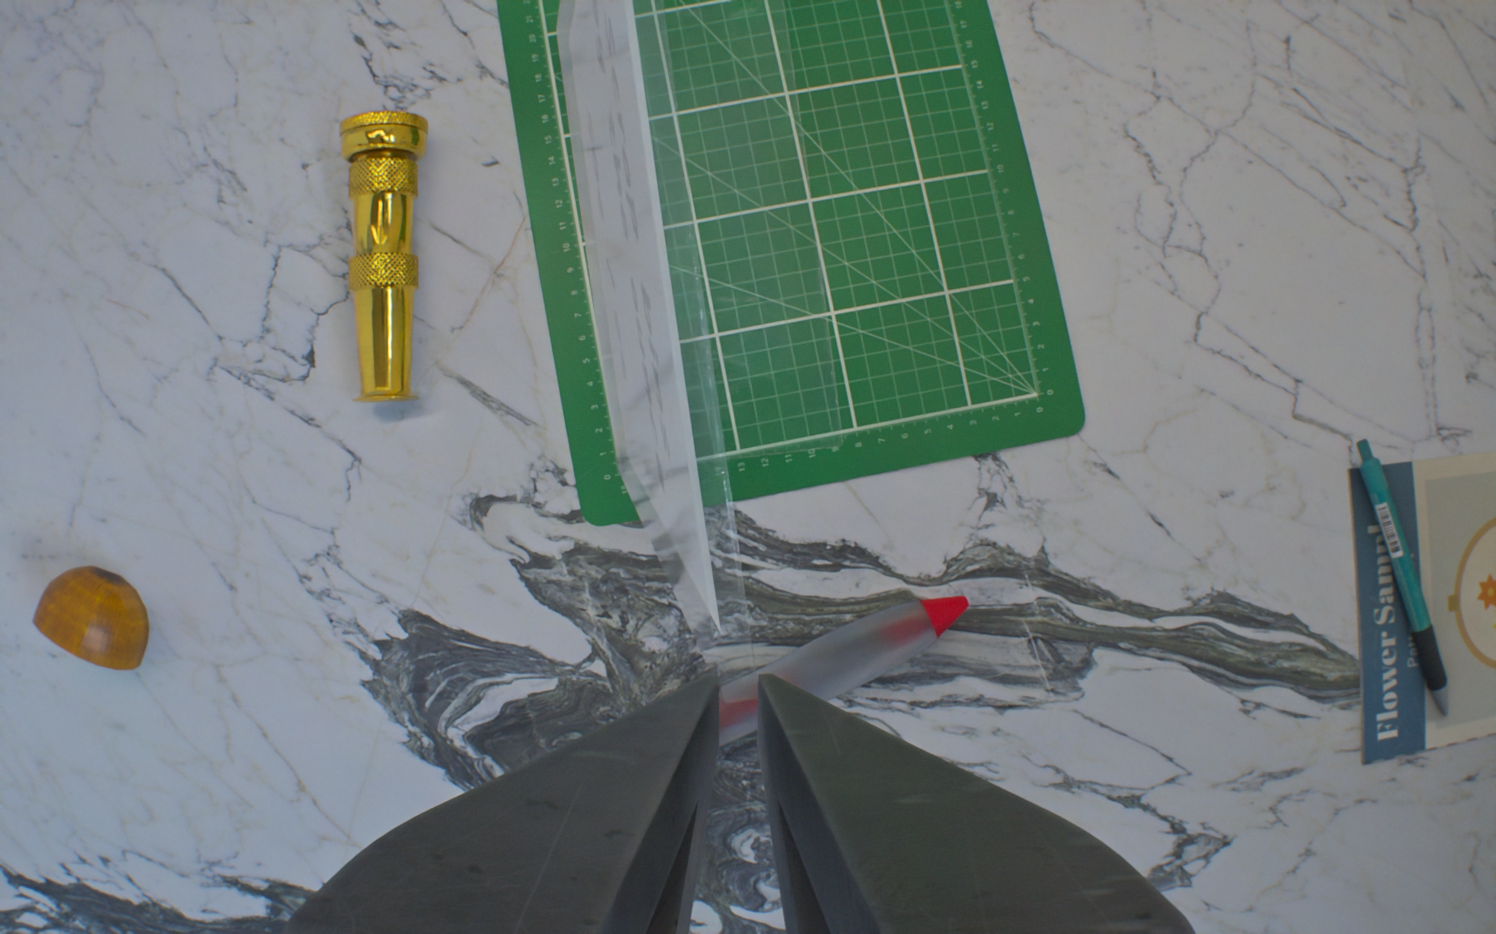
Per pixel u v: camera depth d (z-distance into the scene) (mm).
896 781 102
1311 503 521
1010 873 80
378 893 76
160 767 524
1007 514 523
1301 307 525
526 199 532
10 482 532
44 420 532
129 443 531
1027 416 522
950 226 526
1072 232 528
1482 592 515
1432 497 518
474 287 531
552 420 528
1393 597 516
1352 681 517
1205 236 527
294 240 534
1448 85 528
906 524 524
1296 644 518
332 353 531
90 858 523
